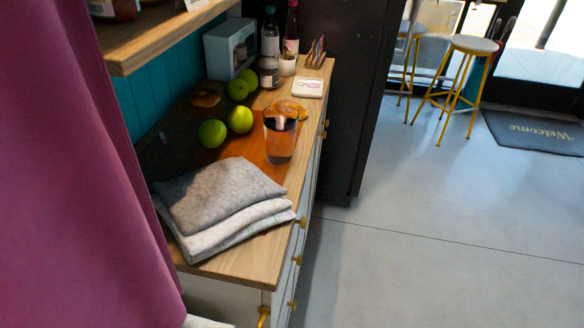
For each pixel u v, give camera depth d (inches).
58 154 8.45
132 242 11.85
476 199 80.12
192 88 41.41
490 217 75.49
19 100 7.21
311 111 38.31
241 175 25.64
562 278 63.13
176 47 36.10
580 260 66.78
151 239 13.13
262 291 22.02
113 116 11.51
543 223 74.76
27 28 6.70
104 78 10.68
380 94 56.48
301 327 53.54
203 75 44.27
